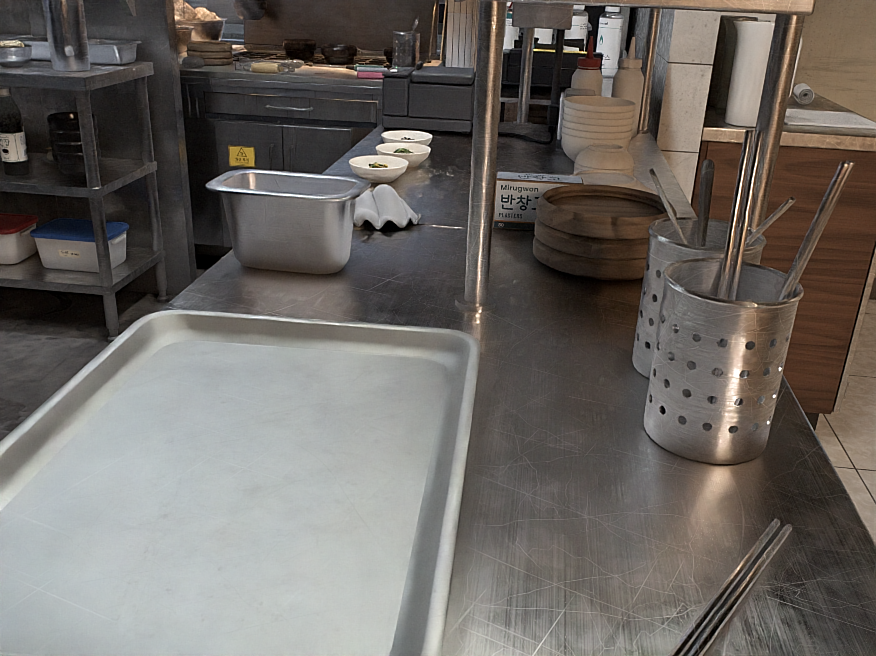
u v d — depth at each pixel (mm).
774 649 454
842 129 2072
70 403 641
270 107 3021
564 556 520
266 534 523
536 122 3028
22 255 2849
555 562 514
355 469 594
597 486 592
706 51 1895
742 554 528
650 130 2133
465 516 553
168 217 3047
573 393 721
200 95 3067
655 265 718
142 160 2918
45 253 2771
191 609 461
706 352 593
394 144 1550
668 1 746
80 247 2742
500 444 639
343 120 3045
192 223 3285
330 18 3697
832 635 466
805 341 2214
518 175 1159
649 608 480
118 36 2810
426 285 949
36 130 2979
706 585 500
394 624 456
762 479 608
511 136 1812
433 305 894
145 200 3032
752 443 622
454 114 1800
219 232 3285
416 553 510
